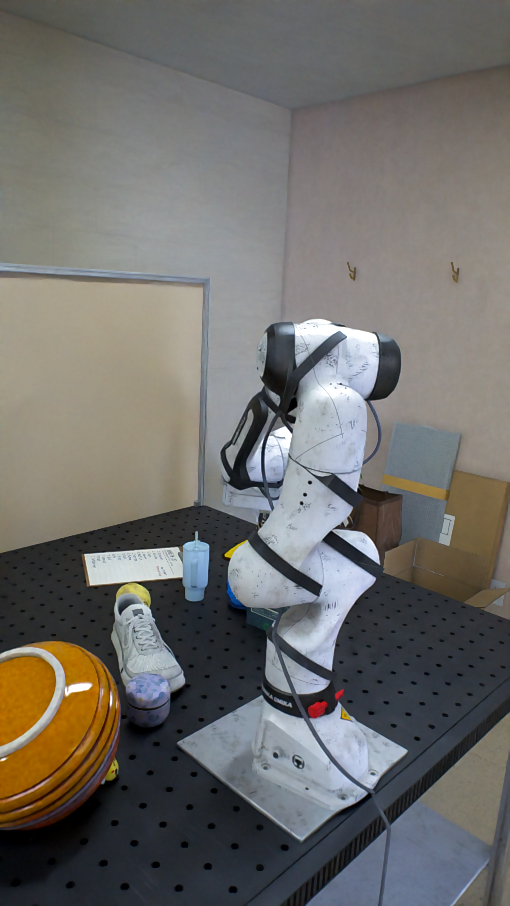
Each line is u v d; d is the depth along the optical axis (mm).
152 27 2395
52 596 1649
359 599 1714
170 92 2851
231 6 2190
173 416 2261
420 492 3012
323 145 3267
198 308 2244
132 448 2164
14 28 2342
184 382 2266
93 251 2746
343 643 1489
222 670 1358
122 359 2067
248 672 1356
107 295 1983
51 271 1819
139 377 2127
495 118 2650
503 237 2696
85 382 1989
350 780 945
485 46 2419
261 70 2803
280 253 3529
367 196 3128
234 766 1068
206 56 2667
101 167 2694
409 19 2223
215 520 2266
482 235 2758
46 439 1934
